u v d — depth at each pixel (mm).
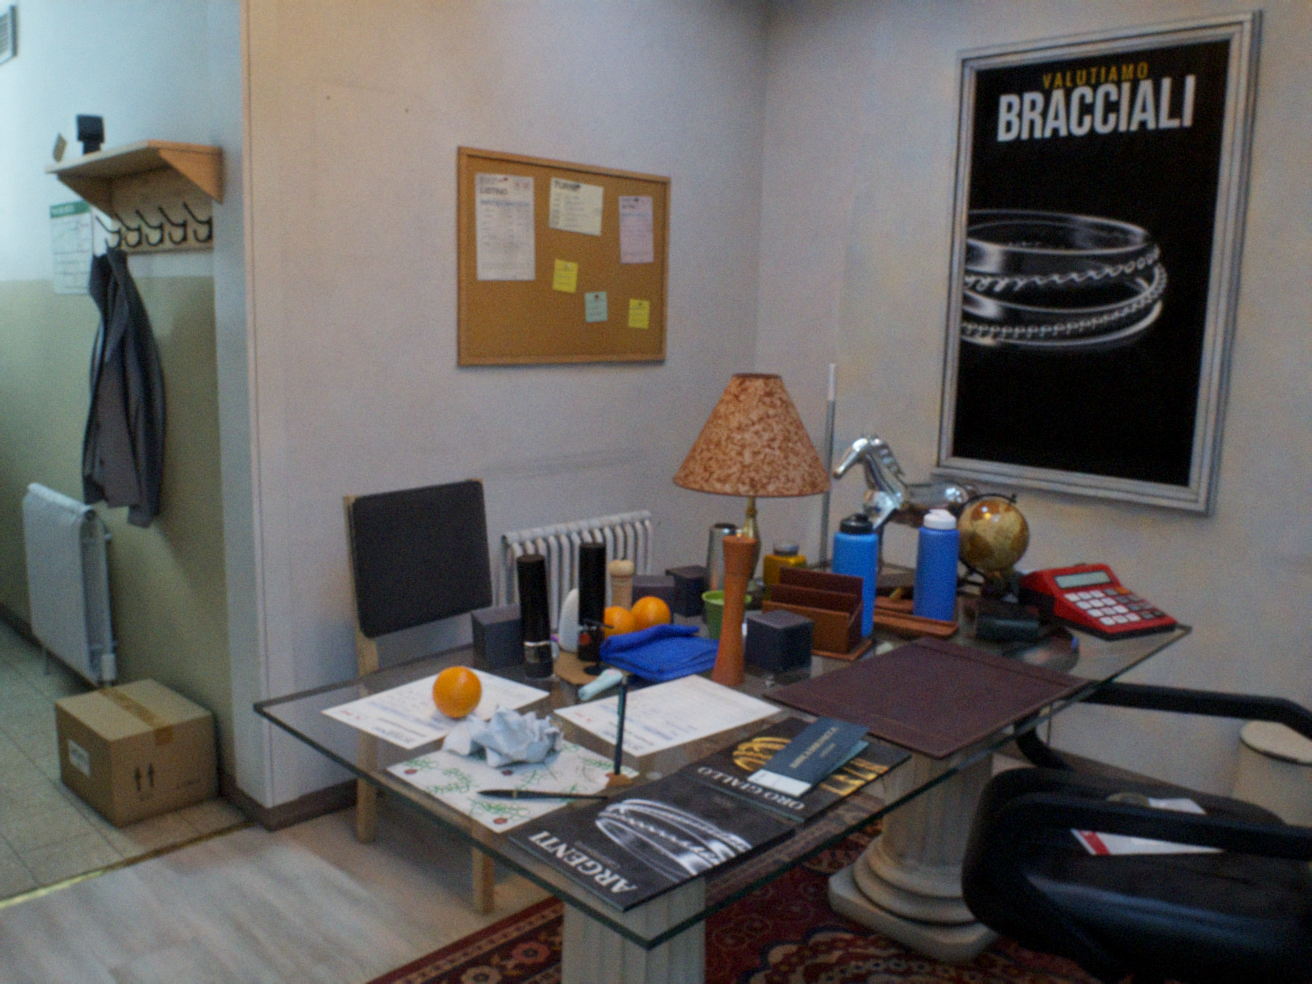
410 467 2984
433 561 2795
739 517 4058
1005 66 3190
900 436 3601
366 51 2713
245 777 2861
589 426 3446
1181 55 2845
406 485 2983
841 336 3724
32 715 3531
